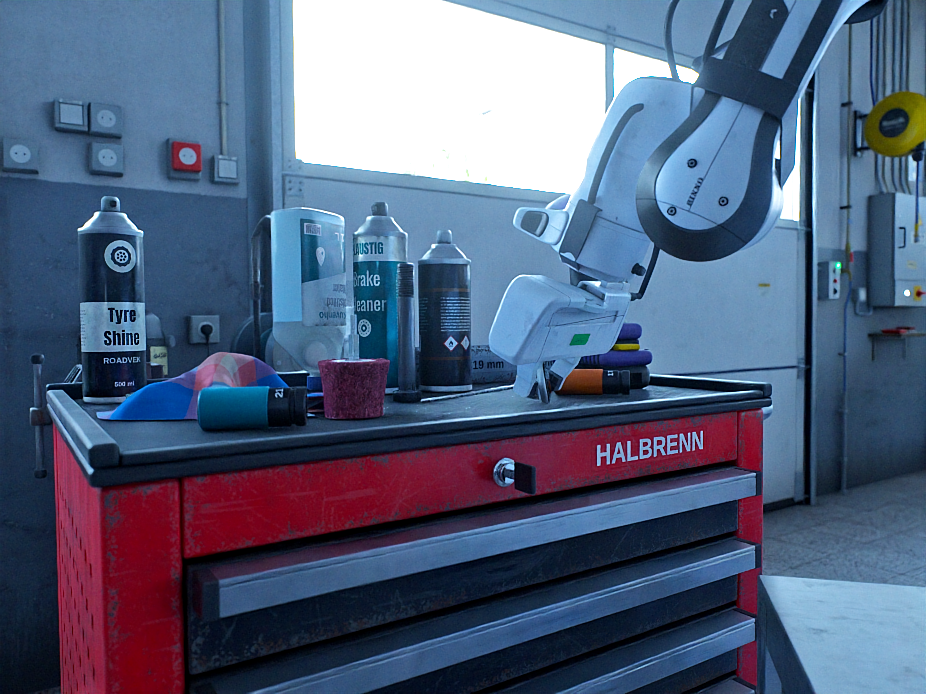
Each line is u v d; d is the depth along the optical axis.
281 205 2.345
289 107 2.394
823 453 4.306
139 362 0.805
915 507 4.022
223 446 0.487
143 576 0.466
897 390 4.769
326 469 0.535
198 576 0.468
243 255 2.383
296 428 0.591
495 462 0.620
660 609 0.736
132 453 0.457
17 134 2.028
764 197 0.514
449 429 0.585
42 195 2.065
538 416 0.636
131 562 0.462
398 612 0.568
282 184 2.396
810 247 4.061
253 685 0.484
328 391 0.640
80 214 2.119
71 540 0.663
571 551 0.667
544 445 0.649
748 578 0.819
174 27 2.248
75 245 2.114
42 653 2.095
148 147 2.216
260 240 2.409
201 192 2.305
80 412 0.608
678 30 3.424
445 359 0.869
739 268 3.725
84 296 0.782
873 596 0.633
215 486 0.491
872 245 4.491
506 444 0.626
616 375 0.804
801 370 4.047
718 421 0.784
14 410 2.041
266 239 2.398
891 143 4.188
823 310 4.266
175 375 2.276
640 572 0.693
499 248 2.882
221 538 0.494
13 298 2.033
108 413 0.684
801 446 4.071
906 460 4.859
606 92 3.185
